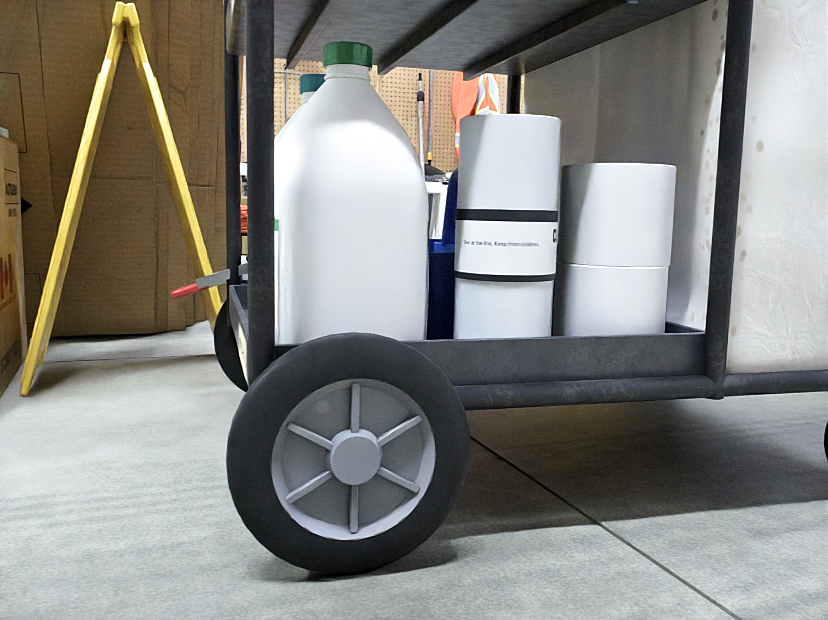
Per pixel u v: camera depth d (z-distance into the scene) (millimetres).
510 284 698
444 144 4503
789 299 756
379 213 654
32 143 1427
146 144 1493
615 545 691
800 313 762
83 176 1197
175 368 1398
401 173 661
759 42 719
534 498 801
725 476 880
